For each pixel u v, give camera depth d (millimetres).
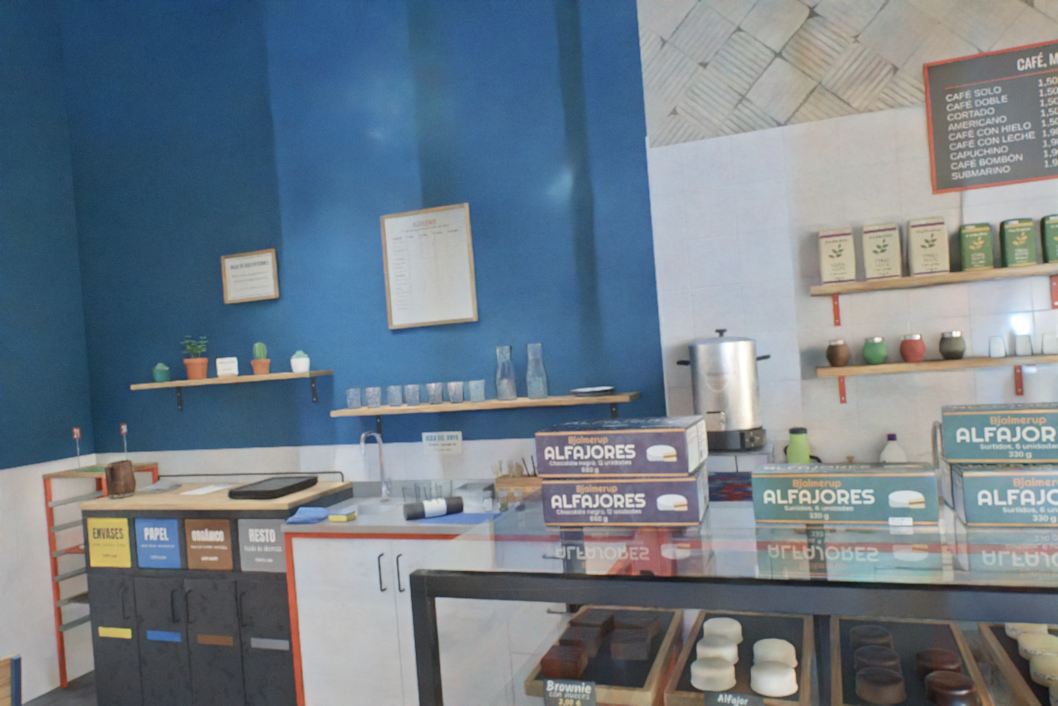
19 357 3906
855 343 2913
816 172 2940
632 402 3218
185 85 3972
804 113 2947
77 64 4224
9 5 3989
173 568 3483
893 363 2741
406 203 3552
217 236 3934
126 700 3601
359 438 3683
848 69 2889
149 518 3529
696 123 3088
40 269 4048
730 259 3061
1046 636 1098
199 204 3967
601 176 3230
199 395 4010
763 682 1046
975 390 2780
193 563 3440
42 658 3909
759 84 3000
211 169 3932
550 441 1151
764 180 3006
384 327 3615
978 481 960
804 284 2968
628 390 3222
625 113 3186
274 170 3799
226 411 3953
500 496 3088
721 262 3073
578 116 3255
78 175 4250
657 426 1102
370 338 3643
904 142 2832
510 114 3361
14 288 3907
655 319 3172
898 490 998
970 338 2780
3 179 3893
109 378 4222
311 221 3735
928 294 2822
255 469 3902
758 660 1133
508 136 3368
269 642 3302
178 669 3485
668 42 3115
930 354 2826
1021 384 2722
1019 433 985
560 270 3306
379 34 3571
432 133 3494
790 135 2967
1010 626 1164
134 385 3899
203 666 3434
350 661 3111
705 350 2704
